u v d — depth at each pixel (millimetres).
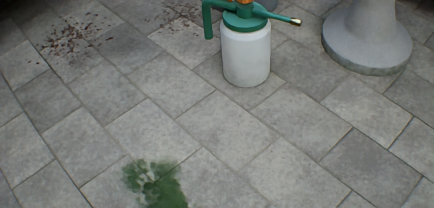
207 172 943
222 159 967
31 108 1120
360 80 1116
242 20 1000
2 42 1366
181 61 1215
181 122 1052
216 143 999
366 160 928
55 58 1269
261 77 1104
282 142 986
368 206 842
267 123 1031
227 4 1013
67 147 1015
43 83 1191
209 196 898
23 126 1074
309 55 1194
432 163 898
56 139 1036
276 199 881
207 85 1137
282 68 1164
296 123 1024
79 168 968
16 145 1027
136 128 1047
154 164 967
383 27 1086
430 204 821
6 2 1570
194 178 934
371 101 1055
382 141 961
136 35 1314
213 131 1025
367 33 1106
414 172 887
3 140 1041
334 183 894
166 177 940
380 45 1109
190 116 1064
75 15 1432
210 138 1011
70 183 938
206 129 1031
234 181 921
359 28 1115
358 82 1107
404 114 1014
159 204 889
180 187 919
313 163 937
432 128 976
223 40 1043
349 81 1112
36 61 1268
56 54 1284
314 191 885
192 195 903
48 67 1242
